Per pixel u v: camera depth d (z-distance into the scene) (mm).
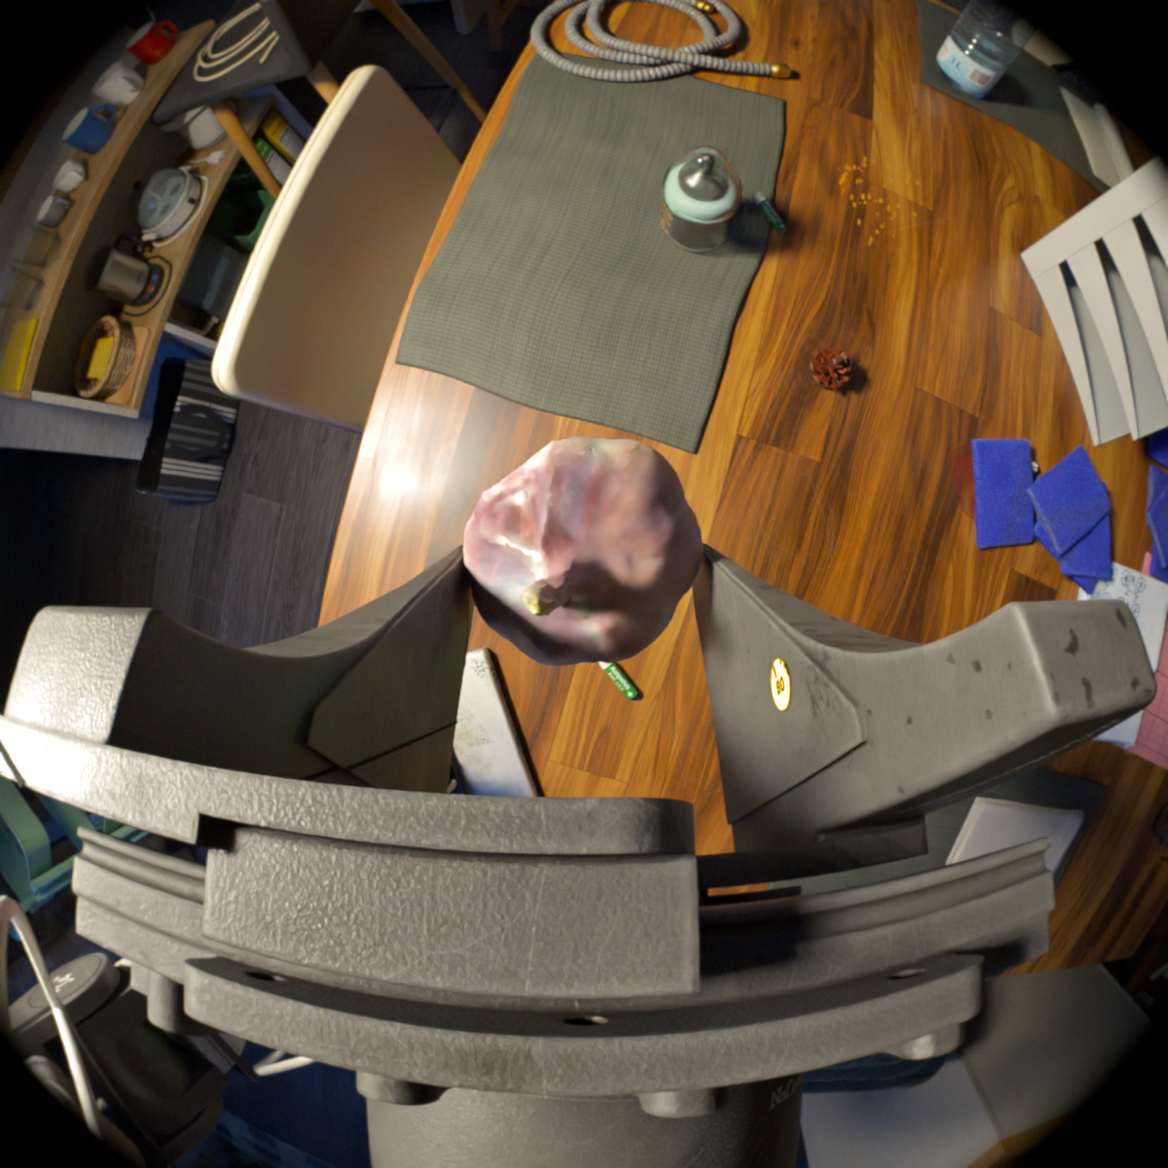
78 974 130
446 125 1158
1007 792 441
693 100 411
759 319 433
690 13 385
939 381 419
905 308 415
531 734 488
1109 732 407
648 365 446
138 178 744
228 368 448
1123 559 404
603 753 483
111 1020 118
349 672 73
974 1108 466
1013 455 398
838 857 70
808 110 399
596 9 387
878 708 57
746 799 105
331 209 475
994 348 406
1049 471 388
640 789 482
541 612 89
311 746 61
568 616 120
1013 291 395
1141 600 388
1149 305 241
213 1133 1805
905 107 381
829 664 70
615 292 442
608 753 482
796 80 394
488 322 456
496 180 441
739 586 109
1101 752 424
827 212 413
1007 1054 567
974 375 413
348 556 491
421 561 484
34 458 1419
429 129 543
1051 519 387
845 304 422
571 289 446
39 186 491
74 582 1426
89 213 537
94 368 798
